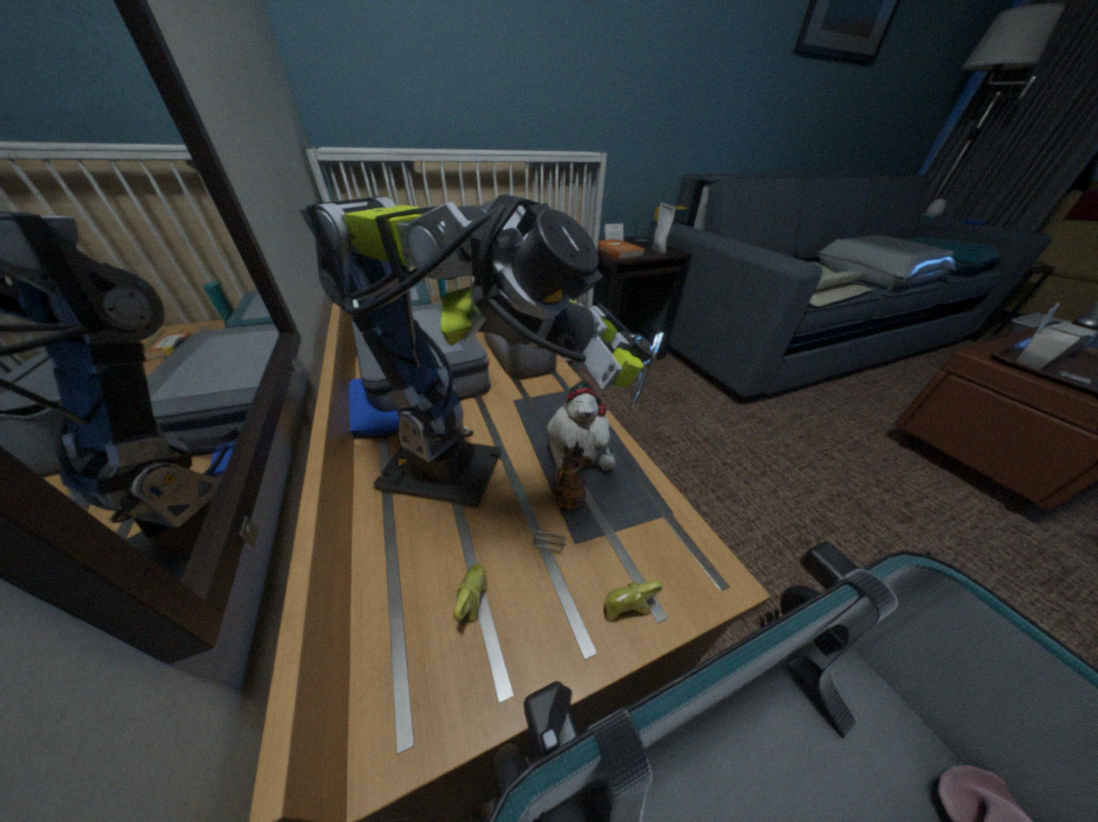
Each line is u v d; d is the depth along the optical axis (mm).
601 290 2069
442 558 486
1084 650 883
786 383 1651
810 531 1132
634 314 2199
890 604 281
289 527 415
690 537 522
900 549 1091
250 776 261
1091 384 1060
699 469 1332
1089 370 1128
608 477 607
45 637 159
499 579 465
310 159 1056
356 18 1125
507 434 689
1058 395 1040
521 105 1418
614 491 583
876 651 376
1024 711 280
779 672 382
